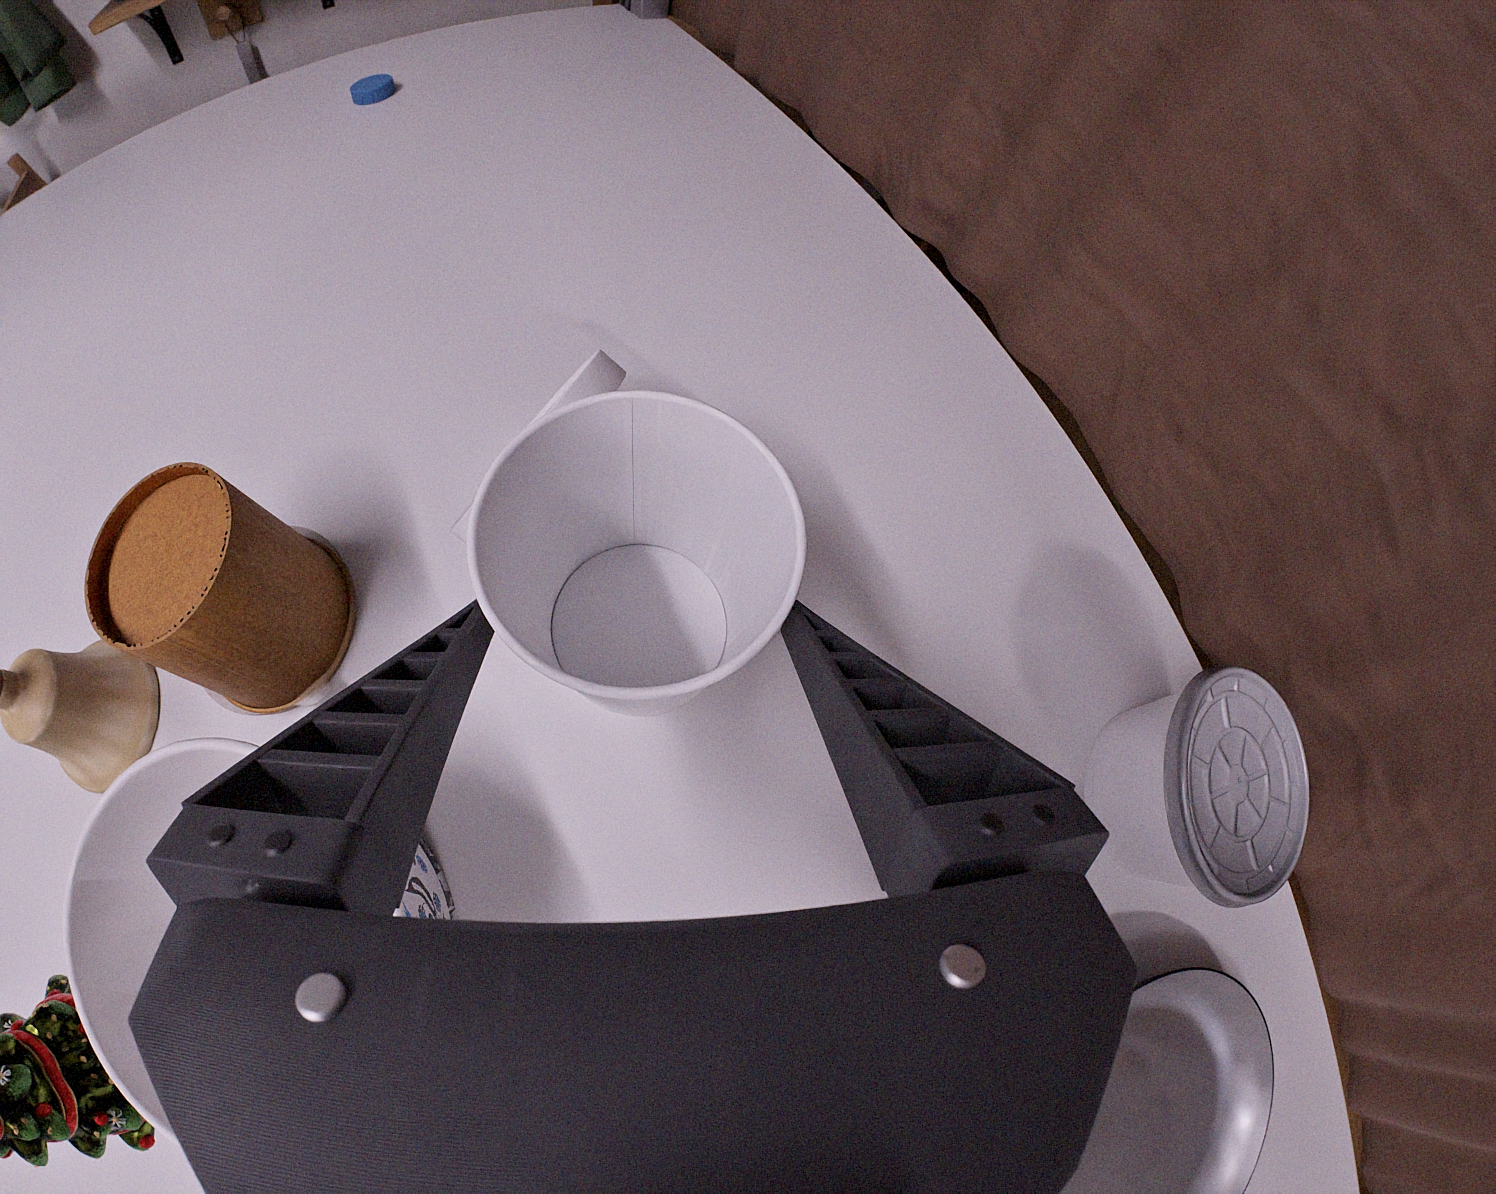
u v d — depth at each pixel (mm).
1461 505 142
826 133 406
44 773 174
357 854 70
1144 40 177
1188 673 305
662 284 326
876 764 103
